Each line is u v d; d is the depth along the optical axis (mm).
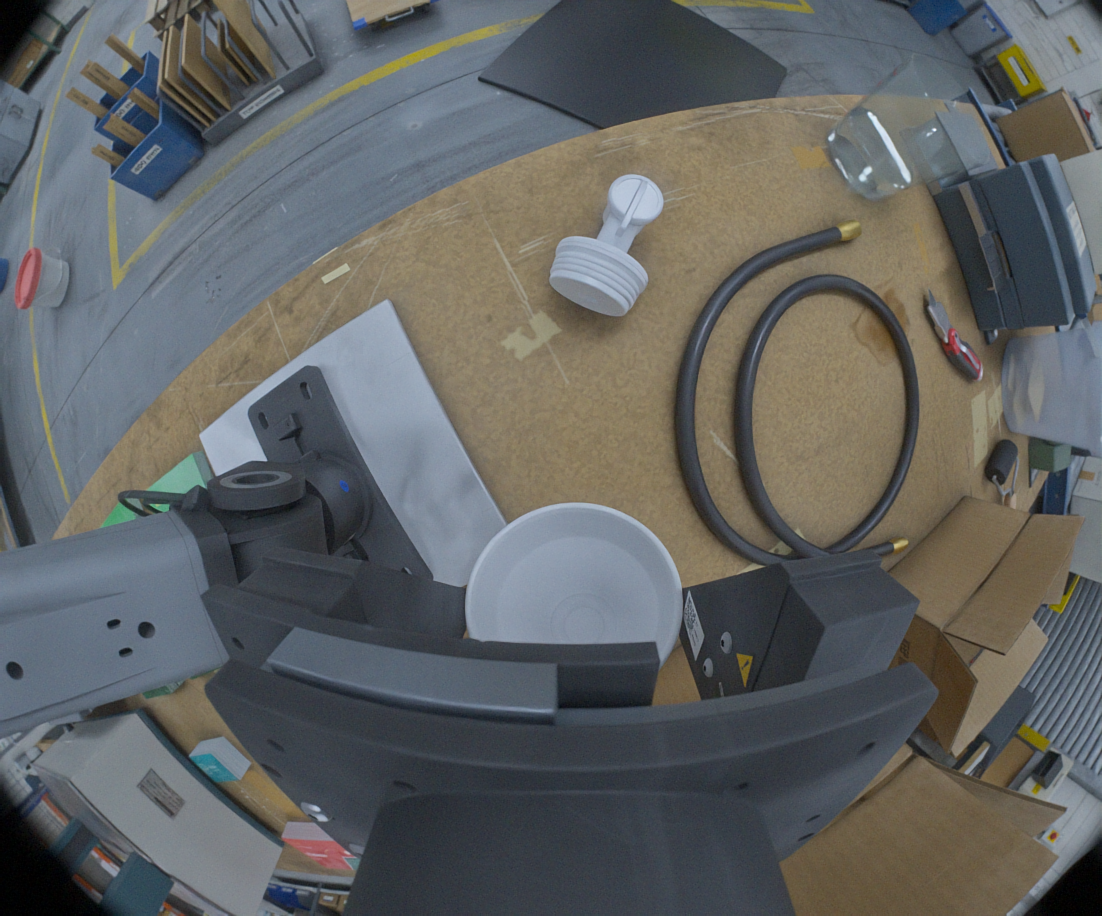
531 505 287
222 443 243
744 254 287
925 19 1084
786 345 299
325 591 59
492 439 279
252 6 492
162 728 258
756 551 300
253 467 164
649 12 1017
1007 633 162
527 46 995
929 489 343
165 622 78
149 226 879
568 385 282
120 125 459
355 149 995
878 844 73
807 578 63
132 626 66
